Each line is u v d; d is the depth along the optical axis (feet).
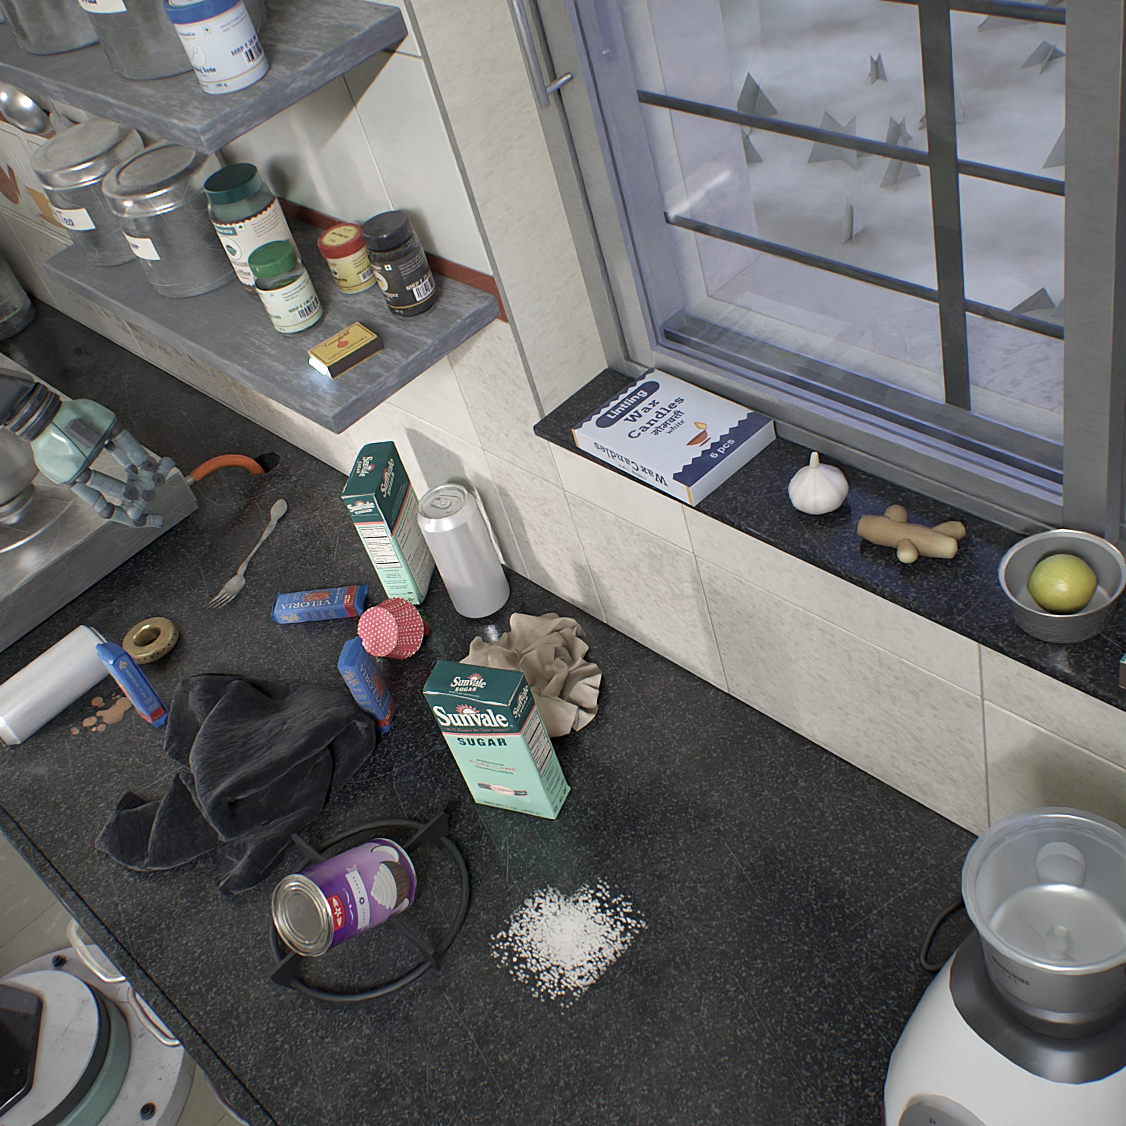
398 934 4.155
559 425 4.185
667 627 4.525
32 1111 6.680
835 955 3.766
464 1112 3.697
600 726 4.552
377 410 5.155
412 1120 3.716
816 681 4.024
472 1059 3.802
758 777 4.253
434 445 4.972
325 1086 3.850
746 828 4.130
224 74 3.192
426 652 5.000
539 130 3.797
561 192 3.927
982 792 3.744
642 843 4.180
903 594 3.362
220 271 4.337
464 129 3.620
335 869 3.958
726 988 3.773
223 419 6.445
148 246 4.250
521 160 3.794
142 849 4.598
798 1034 3.630
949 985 2.980
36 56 3.766
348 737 4.687
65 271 4.728
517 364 4.114
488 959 4.018
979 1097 2.911
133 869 4.591
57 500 5.782
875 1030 3.588
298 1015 4.036
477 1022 3.880
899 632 3.532
